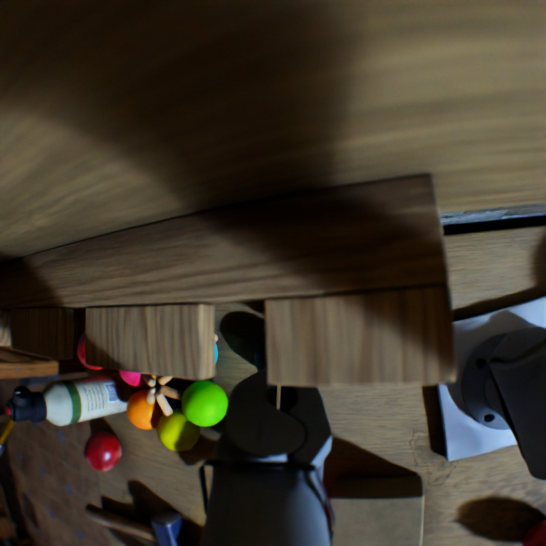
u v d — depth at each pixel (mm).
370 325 137
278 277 157
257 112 95
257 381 226
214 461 145
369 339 136
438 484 278
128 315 191
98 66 67
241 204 173
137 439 436
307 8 56
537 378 157
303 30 63
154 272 188
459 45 62
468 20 53
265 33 64
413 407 309
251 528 103
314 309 147
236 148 117
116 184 139
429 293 129
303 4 55
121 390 434
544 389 150
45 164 111
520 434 170
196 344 168
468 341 290
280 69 76
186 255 181
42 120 83
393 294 135
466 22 54
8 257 267
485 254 306
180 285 179
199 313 171
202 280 173
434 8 52
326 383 139
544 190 147
